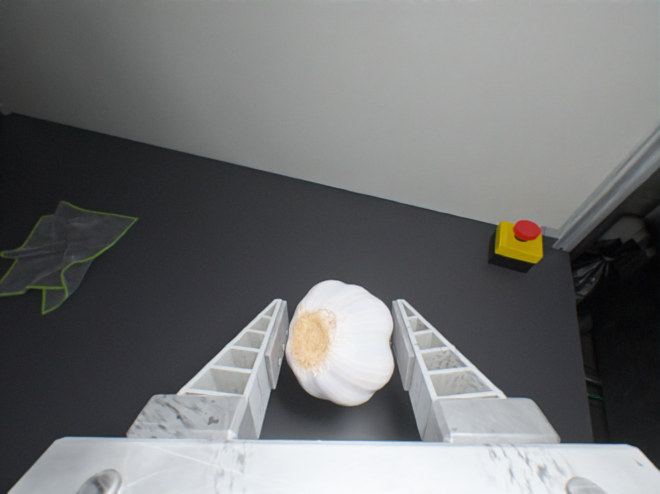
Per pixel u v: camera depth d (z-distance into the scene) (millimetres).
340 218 608
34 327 474
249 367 96
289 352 111
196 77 593
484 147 471
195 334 454
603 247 980
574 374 393
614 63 338
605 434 1015
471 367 84
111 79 697
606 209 441
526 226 466
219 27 493
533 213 526
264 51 494
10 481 344
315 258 542
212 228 605
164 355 434
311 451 51
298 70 496
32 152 841
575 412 364
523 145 445
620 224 1289
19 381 419
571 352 412
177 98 659
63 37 654
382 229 582
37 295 515
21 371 428
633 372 504
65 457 51
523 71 377
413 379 93
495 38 363
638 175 391
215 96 611
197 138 738
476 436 63
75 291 517
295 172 691
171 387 404
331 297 110
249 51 505
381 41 414
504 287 484
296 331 111
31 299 510
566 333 430
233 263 543
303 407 381
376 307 108
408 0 368
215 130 689
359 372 96
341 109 519
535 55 360
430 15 371
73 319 481
